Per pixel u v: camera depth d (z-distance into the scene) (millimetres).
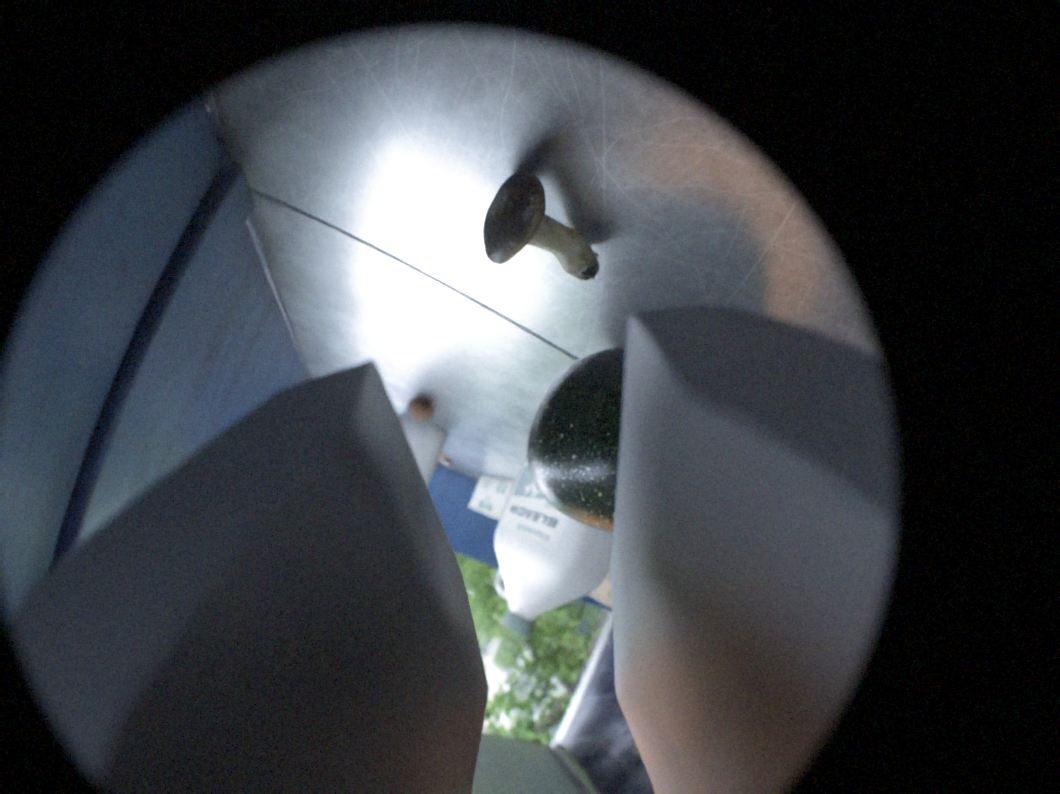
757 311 169
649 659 51
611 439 205
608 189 145
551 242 167
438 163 167
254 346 419
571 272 180
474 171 164
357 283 325
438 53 112
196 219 210
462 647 65
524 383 397
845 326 145
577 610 5084
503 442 724
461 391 515
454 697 62
